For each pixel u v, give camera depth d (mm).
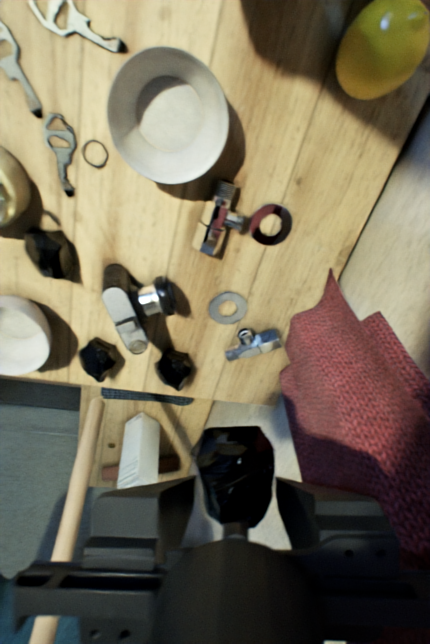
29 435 1359
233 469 204
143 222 393
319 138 363
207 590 107
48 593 135
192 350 503
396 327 375
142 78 309
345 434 245
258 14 303
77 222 386
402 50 267
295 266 444
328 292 325
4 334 452
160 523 159
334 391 267
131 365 507
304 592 119
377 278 418
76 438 1402
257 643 90
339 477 254
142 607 134
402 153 409
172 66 303
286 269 445
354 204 406
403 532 191
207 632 93
